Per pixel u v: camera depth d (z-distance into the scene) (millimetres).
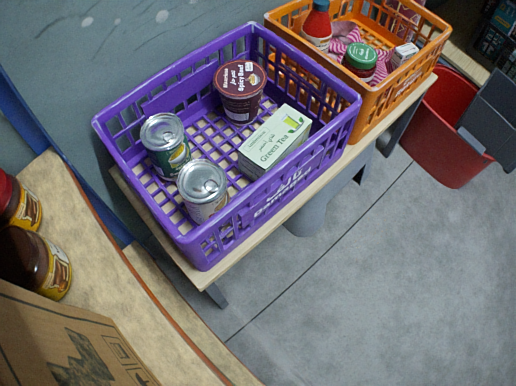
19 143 440
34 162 446
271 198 520
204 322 805
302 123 603
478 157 889
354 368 831
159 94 580
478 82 1060
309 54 591
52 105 451
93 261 384
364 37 835
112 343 290
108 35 446
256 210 509
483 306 900
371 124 662
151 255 967
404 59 707
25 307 177
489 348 830
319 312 909
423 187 1097
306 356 850
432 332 872
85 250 390
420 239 1011
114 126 593
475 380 783
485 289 927
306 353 854
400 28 927
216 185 504
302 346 863
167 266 958
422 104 943
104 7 404
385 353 849
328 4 600
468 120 858
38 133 429
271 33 591
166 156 546
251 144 581
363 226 1030
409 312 904
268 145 580
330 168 660
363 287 943
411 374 814
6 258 280
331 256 986
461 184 1056
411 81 668
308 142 482
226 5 576
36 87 405
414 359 835
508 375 774
